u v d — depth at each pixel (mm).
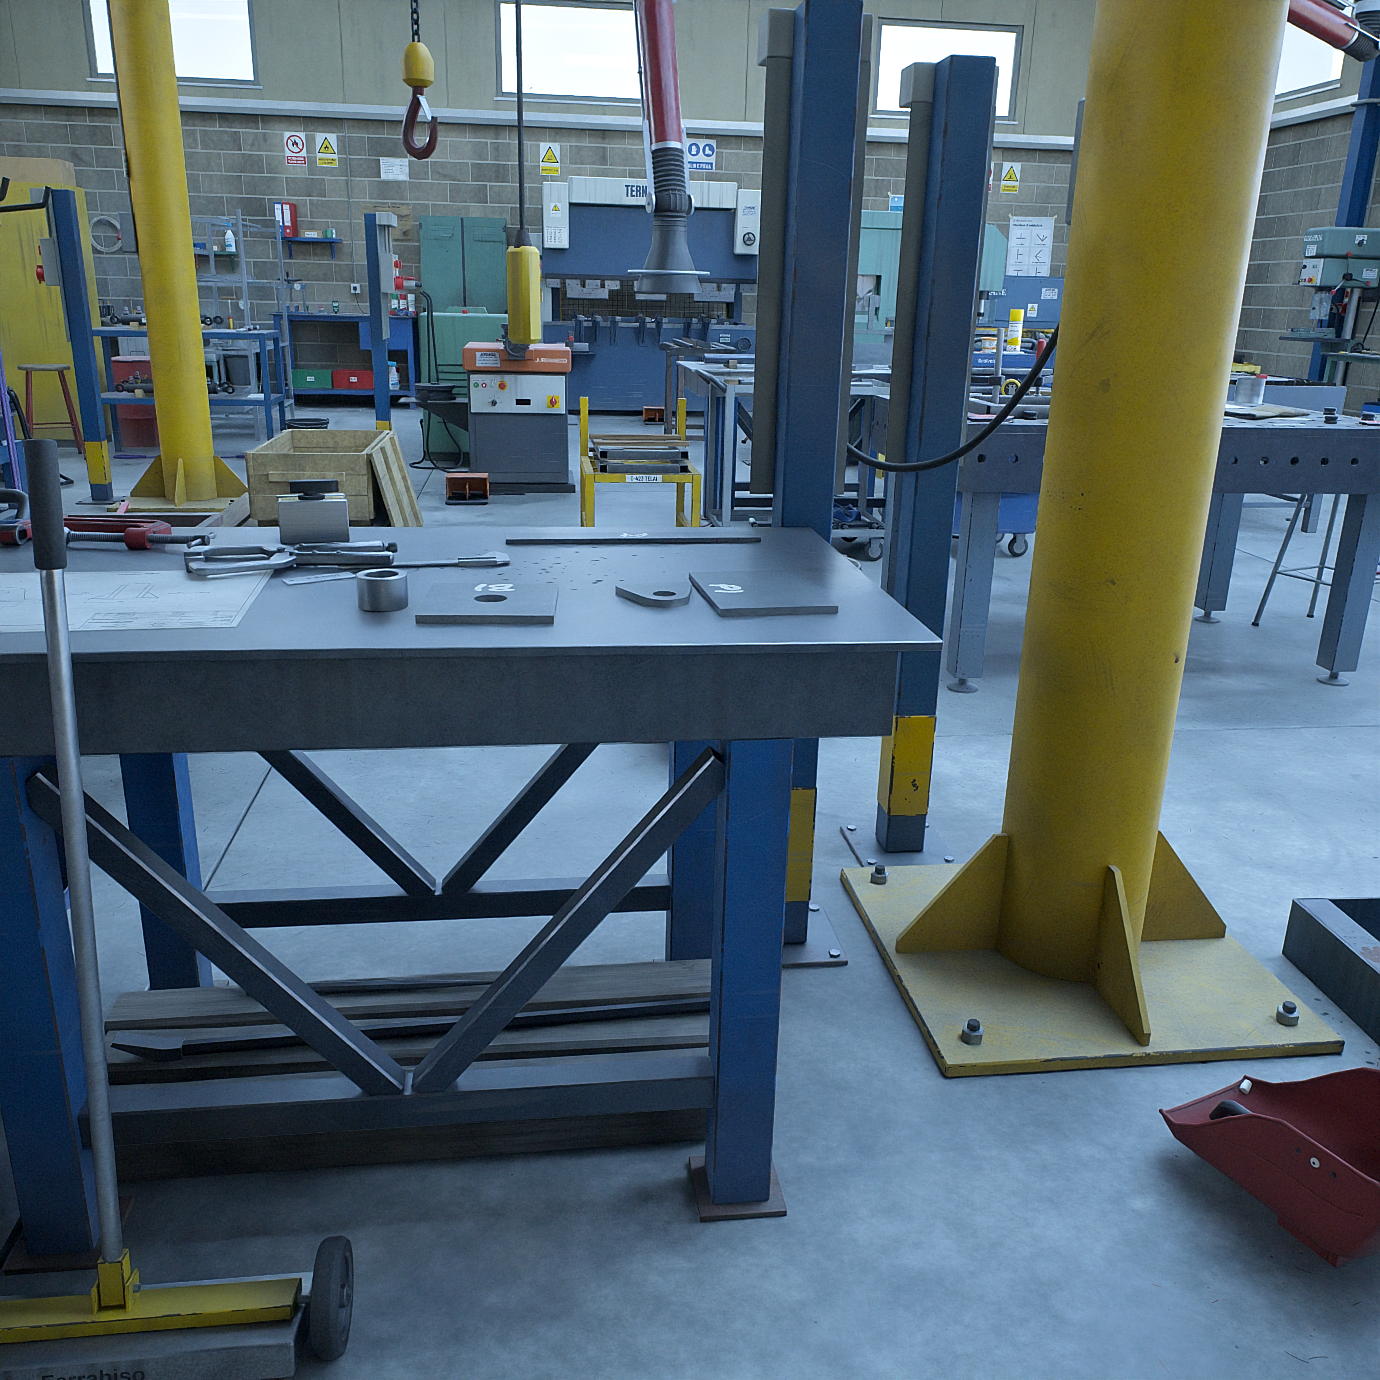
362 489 5326
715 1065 1583
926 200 2325
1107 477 1903
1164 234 1778
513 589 1518
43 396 8641
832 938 2320
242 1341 1329
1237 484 3665
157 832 1928
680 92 12168
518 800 2020
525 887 2079
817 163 1861
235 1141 1660
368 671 1341
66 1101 1459
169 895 1414
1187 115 1725
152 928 1979
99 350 8904
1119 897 2056
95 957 1297
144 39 5935
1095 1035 2011
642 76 5522
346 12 11563
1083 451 1920
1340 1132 1734
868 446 6029
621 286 12650
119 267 11970
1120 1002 2057
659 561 1746
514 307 2769
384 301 7723
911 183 2327
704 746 2007
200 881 2039
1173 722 2077
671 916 2101
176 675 1314
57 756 1250
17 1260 1513
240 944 1452
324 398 12611
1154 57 1723
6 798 1332
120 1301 1360
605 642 1337
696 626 1411
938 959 2230
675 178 5403
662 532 1915
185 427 6524
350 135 11875
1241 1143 1614
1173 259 1784
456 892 2052
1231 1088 1837
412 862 2045
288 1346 1325
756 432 2069
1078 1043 1988
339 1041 1504
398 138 11936
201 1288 1403
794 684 1413
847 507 6026
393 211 12123
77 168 11654
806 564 1752
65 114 11496
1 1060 1430
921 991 2125
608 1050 1837
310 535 1801
